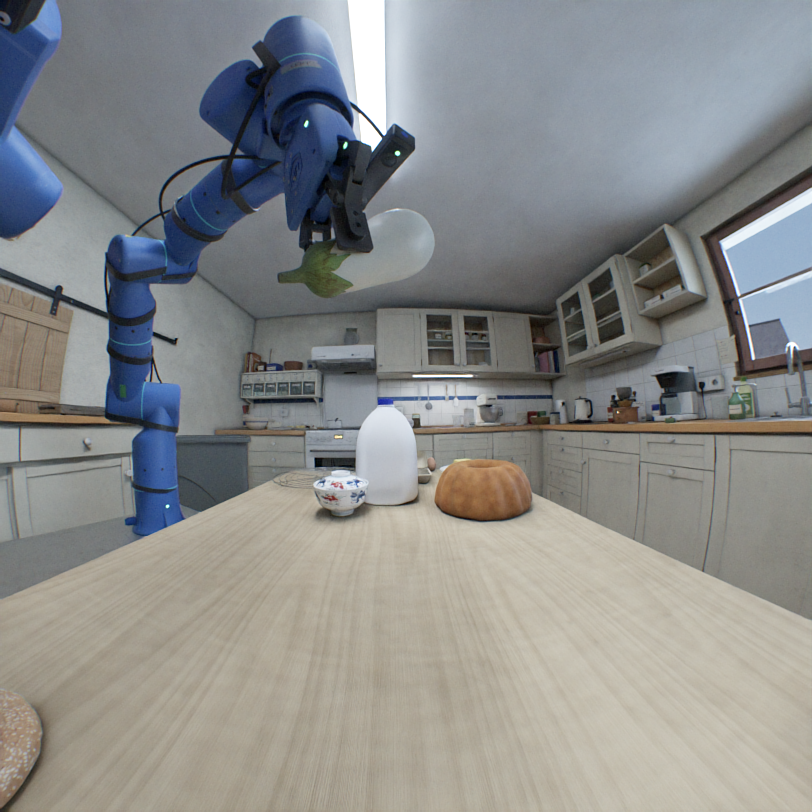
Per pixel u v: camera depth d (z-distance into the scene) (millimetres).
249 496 574
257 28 315
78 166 486
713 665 69
